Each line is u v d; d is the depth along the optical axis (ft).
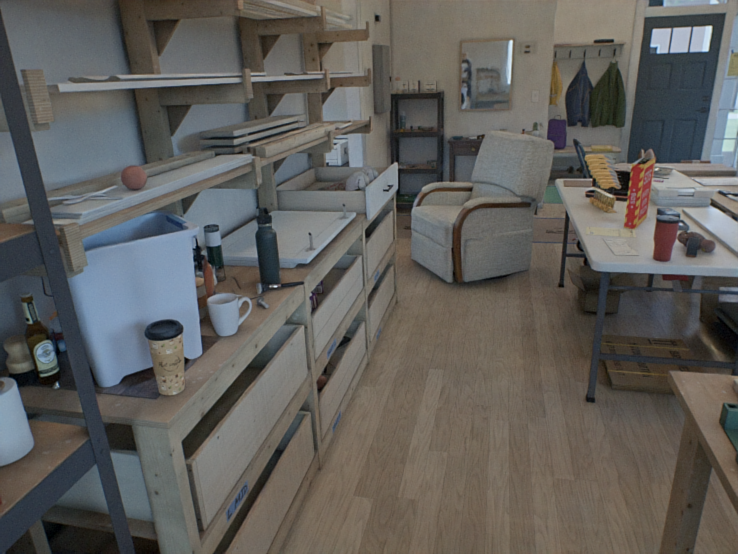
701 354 9.764
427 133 19.168
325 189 10.518
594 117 23.657
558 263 14.536
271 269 6.029
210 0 5.454
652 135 23.671
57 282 2.966
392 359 10.001
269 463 6.847
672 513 4.177
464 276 12.867
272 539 5.769
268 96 8.662
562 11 22.804
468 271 12.824
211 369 4.399
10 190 4.599
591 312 11.468
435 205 14.116
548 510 6.464
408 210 20.699
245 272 6.564
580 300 11.853
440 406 8.546
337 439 7.867
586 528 6.193
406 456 7.464
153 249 4.090
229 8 5.439
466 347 10.329
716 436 3.287
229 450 4.730
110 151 5.755
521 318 11.435
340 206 9.156
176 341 3.921
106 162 5.704
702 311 10.927
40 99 3.151
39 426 3.397
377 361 9.951
